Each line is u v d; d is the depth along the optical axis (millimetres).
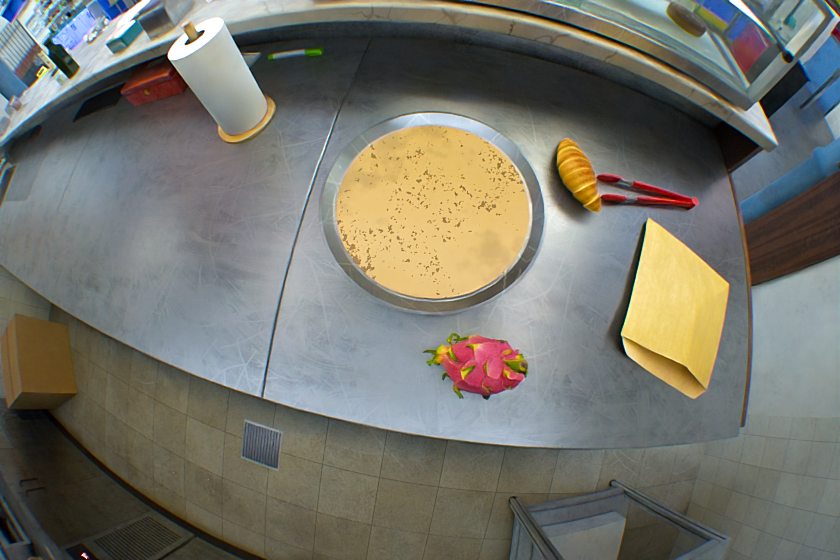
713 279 449
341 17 400
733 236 483
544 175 500
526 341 442
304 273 464
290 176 501
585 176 439
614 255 471
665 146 526
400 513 1166
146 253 474
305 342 442
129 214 494
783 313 840
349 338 444
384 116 526
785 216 825
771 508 538
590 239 476
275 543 1109
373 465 1216
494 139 506
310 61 568
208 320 448
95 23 446
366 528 1146
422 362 437
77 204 510
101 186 517
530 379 431
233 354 437
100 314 447
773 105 1557
